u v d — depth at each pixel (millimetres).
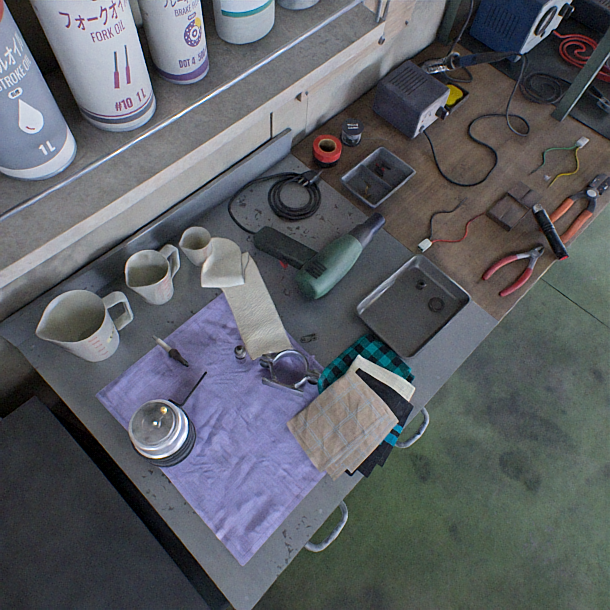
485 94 1278
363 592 1525
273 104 646
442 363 949
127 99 561
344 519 951
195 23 581
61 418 993
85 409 861
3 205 535
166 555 815
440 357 954
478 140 1202
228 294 972
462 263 1052
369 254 1044
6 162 527
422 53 1327
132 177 565
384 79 1152
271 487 827
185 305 960
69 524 825
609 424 1816
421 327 977
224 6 626
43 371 884
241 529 797
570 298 2033
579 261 2115
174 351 898
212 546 785
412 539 1597
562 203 1134
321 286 937
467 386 1834
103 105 558
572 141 1227
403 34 1210
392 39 1186
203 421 865
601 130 1244
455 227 1091
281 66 662
